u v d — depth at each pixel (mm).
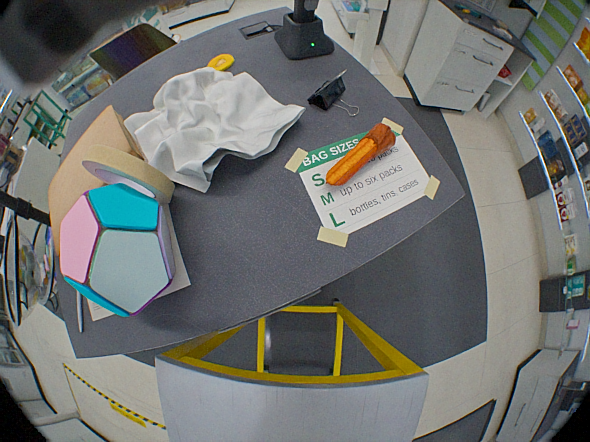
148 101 310
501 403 593
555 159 817
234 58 330
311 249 216
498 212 1195
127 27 961
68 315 178
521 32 752
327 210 229
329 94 260
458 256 1121
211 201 238
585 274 414
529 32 660
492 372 767
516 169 1312
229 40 358
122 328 183
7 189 298
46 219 334
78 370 781
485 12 784
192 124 251
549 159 888
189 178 240
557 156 789
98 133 251
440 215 1220
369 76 300
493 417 545
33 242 372
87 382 751
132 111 306
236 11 2320
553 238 886
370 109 275
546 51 575
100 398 712
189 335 186
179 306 197
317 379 226
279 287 204
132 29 626
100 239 111
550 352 505
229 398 192
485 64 922
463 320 972
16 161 326
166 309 196
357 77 299
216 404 187
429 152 250
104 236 113
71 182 222
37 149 413
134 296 131
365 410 180
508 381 678
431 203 227
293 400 192
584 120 409
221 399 190
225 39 361
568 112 587
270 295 202
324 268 209
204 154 234
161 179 179
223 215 232
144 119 257
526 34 709
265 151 244
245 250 218
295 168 247
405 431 155
